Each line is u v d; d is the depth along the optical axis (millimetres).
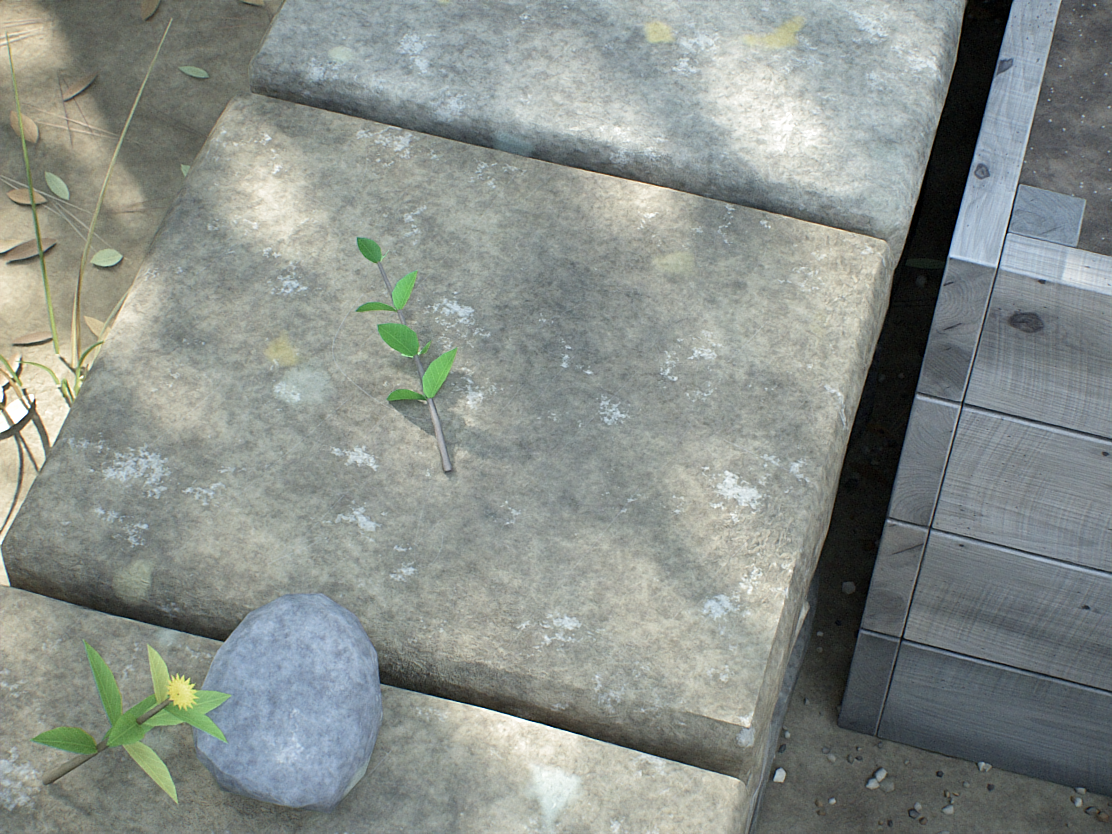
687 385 1593
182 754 1418
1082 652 2115
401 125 1755
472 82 1742
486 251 1651
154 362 1583
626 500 1538
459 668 1469
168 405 1563
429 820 1401
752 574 1510
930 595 2111
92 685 1442
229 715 1366
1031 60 1931
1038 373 1876
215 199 1666
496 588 1495
